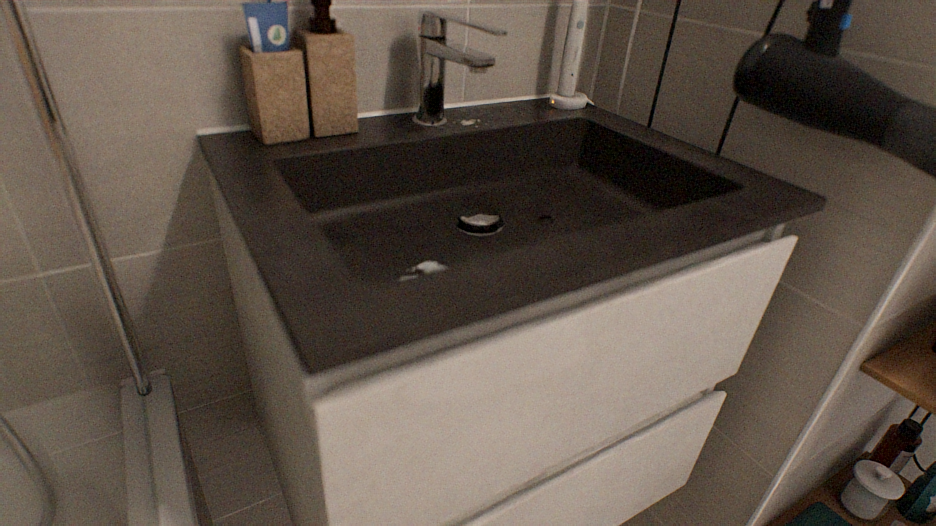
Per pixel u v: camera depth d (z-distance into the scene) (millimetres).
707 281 583
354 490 447
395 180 714
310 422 411
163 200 692
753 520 873
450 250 646
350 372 422
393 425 431
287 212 507
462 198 761
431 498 514
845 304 677
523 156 808
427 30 684
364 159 679
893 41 575
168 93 636
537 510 651
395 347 374
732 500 904
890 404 986
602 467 687
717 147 735
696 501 976
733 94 743
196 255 750
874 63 595
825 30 579
